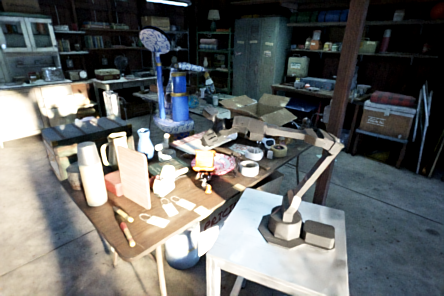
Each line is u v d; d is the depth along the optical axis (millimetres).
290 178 2838
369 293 1547
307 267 853
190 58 6042
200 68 2680
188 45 5347
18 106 3377
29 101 3451
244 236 984
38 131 3626
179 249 1603
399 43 3301
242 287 1550
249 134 867
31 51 3523
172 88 2363
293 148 1809
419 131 3418
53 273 1625
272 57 4034
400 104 2894
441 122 3146
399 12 3060
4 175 2747
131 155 1074
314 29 3990
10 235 1926
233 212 1120
